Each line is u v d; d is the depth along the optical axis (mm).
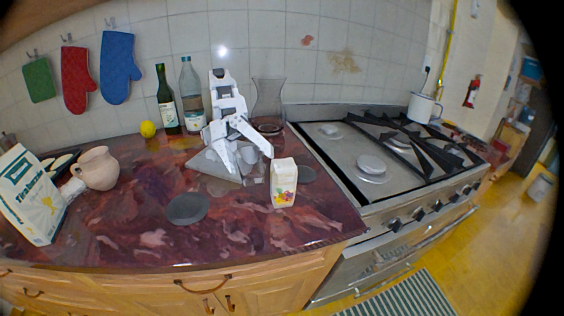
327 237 303
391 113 873
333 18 606
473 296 663
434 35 682
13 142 452
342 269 458
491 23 622
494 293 604
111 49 474
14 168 188
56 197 300
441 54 757
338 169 499
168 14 495
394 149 600
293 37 635
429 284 841
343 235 308
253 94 745
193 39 570
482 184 554
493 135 1557
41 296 345
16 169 192
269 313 682
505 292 563
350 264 449
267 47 643
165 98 588
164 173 465
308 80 753
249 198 390
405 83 843
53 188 295
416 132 635
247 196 395
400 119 892
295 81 746
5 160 174
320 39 654
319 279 502
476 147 618
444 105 1008
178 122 671
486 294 629
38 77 416
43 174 268
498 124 1445
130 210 350
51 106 524
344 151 583
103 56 479
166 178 447
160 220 334
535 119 1245
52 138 598
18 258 192
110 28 458
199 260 269
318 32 636
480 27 649
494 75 1121
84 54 447
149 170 477
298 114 776
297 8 568
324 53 692
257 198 389
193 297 404
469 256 915
